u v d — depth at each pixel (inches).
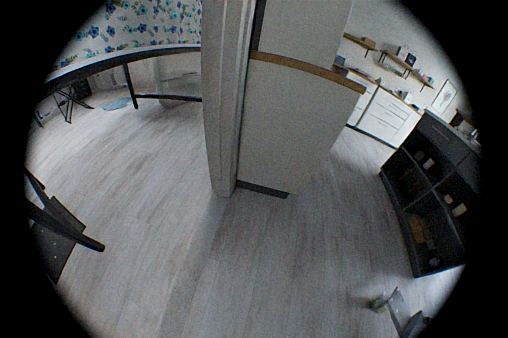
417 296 17.17
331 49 11.40
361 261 25.74
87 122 47.81
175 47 24.43
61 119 48.92
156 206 28.31
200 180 35.38
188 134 48.03
